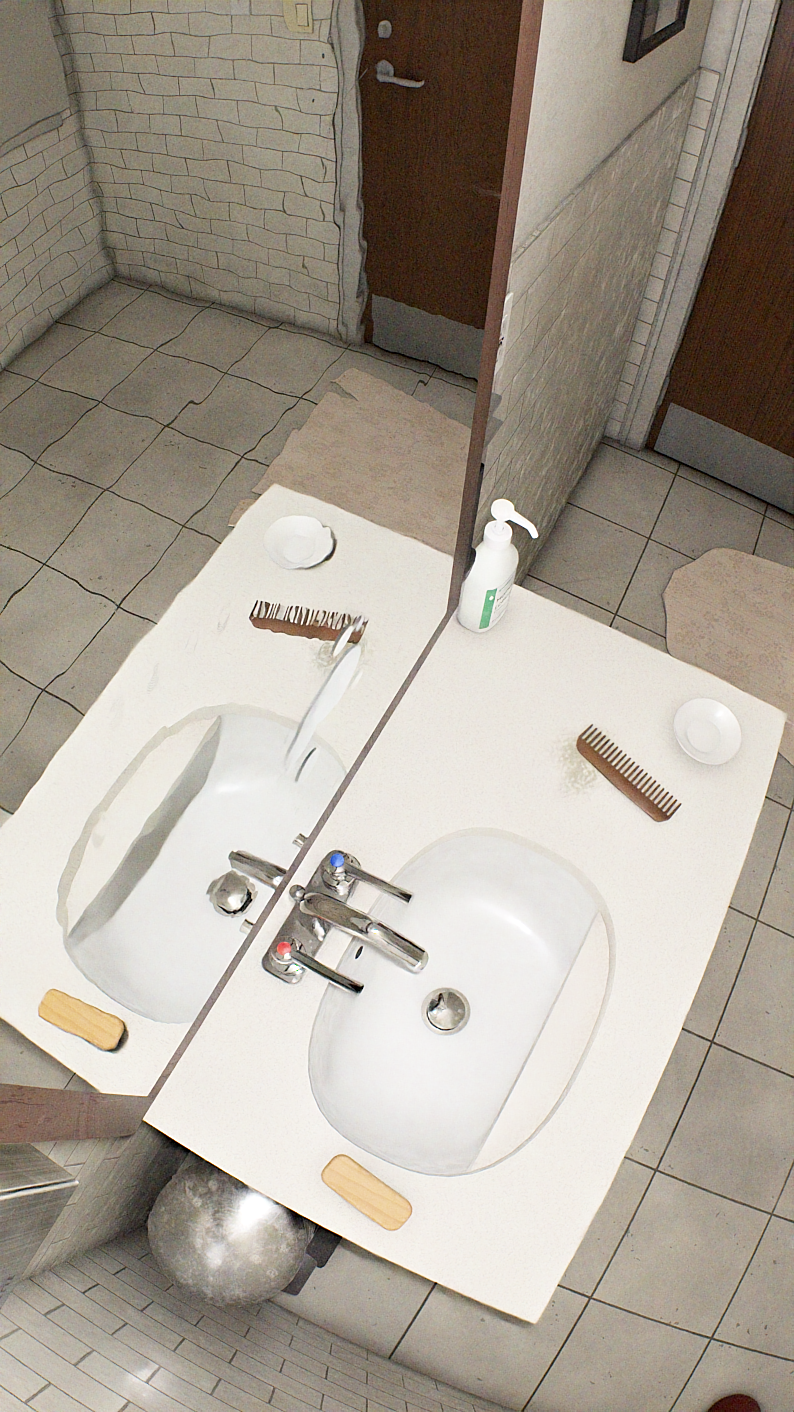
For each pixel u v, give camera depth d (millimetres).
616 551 2175
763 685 1966
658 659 995
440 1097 883
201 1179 1065
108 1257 1059
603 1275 1299
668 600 2090
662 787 909
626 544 2189
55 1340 683
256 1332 1062
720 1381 1153
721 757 912
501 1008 938
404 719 948
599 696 967
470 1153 811
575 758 925
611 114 927
